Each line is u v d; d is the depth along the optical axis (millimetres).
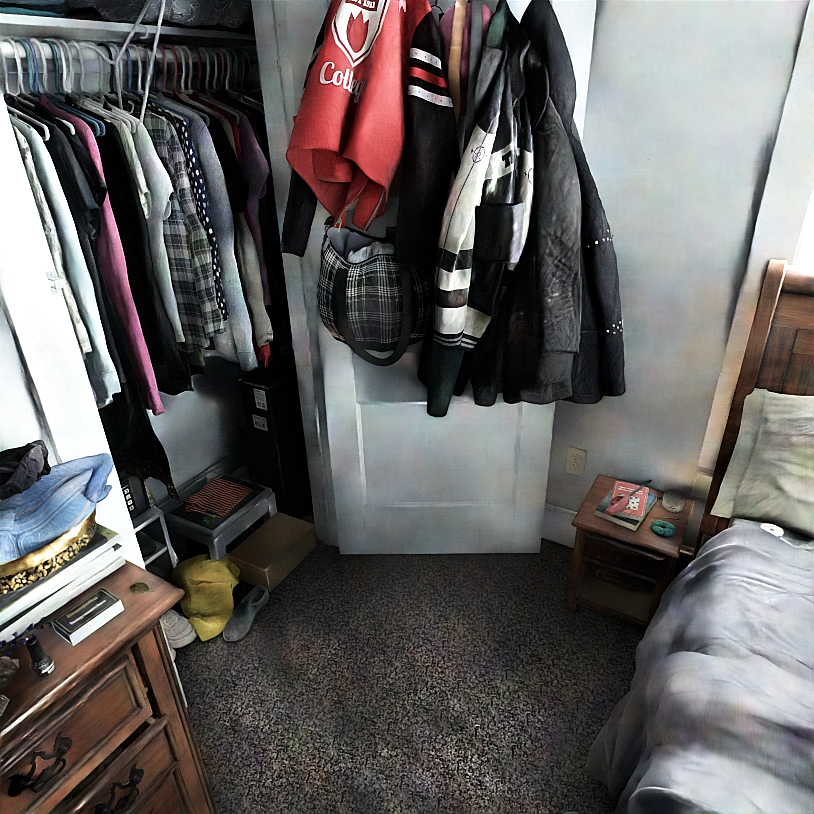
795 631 1261
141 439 1769
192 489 2654
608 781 1395
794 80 1484
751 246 1677
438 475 2249
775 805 956
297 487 2577
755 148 1599
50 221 1362
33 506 1045
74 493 1050
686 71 1607
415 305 1717
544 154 1543
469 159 1463
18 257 1154
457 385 1929
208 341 1849
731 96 1579
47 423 1279
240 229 1846
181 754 1234
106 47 1571
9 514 985
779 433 1589
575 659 1969
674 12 1568
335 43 1396
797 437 1552
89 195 1377
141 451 1795
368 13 1424
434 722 1786
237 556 2283
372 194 1606
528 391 1729
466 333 1744
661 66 1631
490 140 1455
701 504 2095
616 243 1881
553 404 2090
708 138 1643
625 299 1939
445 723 1782
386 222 1820
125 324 1624
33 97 1431
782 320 1607
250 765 1686
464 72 1538
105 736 1039
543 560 2383
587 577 2212
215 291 1770
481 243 1538
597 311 1741
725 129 1615
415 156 1526
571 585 2103
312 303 1995
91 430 1368
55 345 1254
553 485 2385
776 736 1017
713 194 1692
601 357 1810
